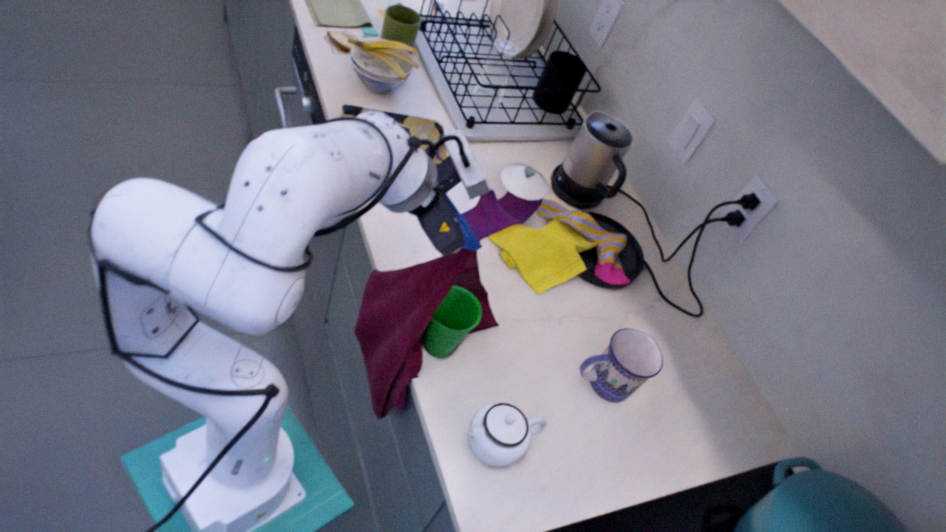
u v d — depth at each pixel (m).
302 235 0.489
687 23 1.291
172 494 0.802
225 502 0.769
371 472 1.316
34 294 1.888
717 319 1.290
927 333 0.929
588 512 0.955
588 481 0.987
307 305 1.750
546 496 0.952
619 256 1.299
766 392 1.197
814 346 1.098
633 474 1.017
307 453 0.912
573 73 1.508
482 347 1.085
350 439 1.450
